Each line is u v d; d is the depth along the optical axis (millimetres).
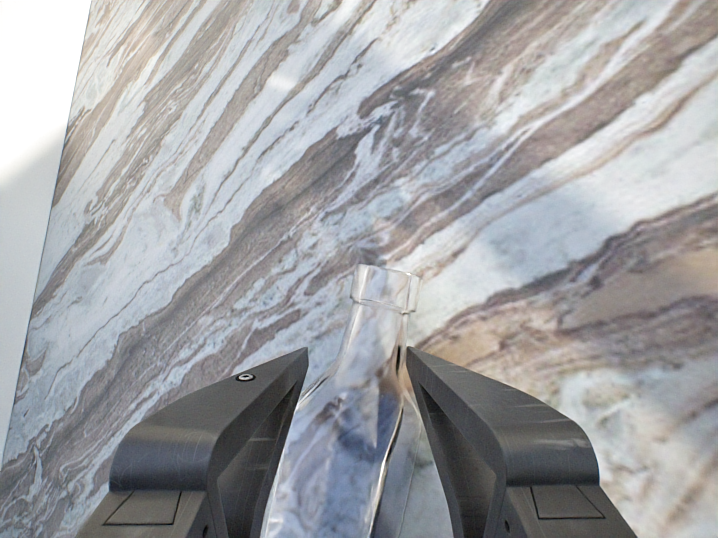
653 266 118
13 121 387
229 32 272
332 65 209
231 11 274
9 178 386
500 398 82
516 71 151
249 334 214
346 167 192
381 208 177
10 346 393
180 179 279
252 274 220
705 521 103
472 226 151
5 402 391
